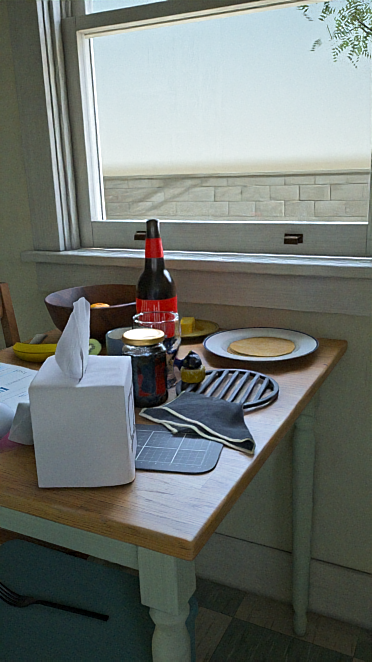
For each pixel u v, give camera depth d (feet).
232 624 4.962
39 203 5.214
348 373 4.422
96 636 2.955
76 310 2.404
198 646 4.751
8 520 2.769
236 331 4.350
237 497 2.429
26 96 4.979
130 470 2.427
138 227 5.092
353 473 4.620
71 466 2.401
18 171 5.306
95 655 2.842
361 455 4.551
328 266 4.116
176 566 2.332
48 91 4.917
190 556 2.072
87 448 2.382
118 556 2.506
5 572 3.449
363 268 4.012
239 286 4.570
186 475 2.498
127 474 2.421
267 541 5.154
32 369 3.897
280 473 4.915
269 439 2.799
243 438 2.731
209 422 2.888
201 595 5.304
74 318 2.320
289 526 5.012
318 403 4.314
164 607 2.409
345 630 4.857
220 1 4.290
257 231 4.621
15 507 2.420
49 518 2.345
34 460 2.678
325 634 4.825
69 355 2.288
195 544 2.077
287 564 5.051
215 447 2.716
